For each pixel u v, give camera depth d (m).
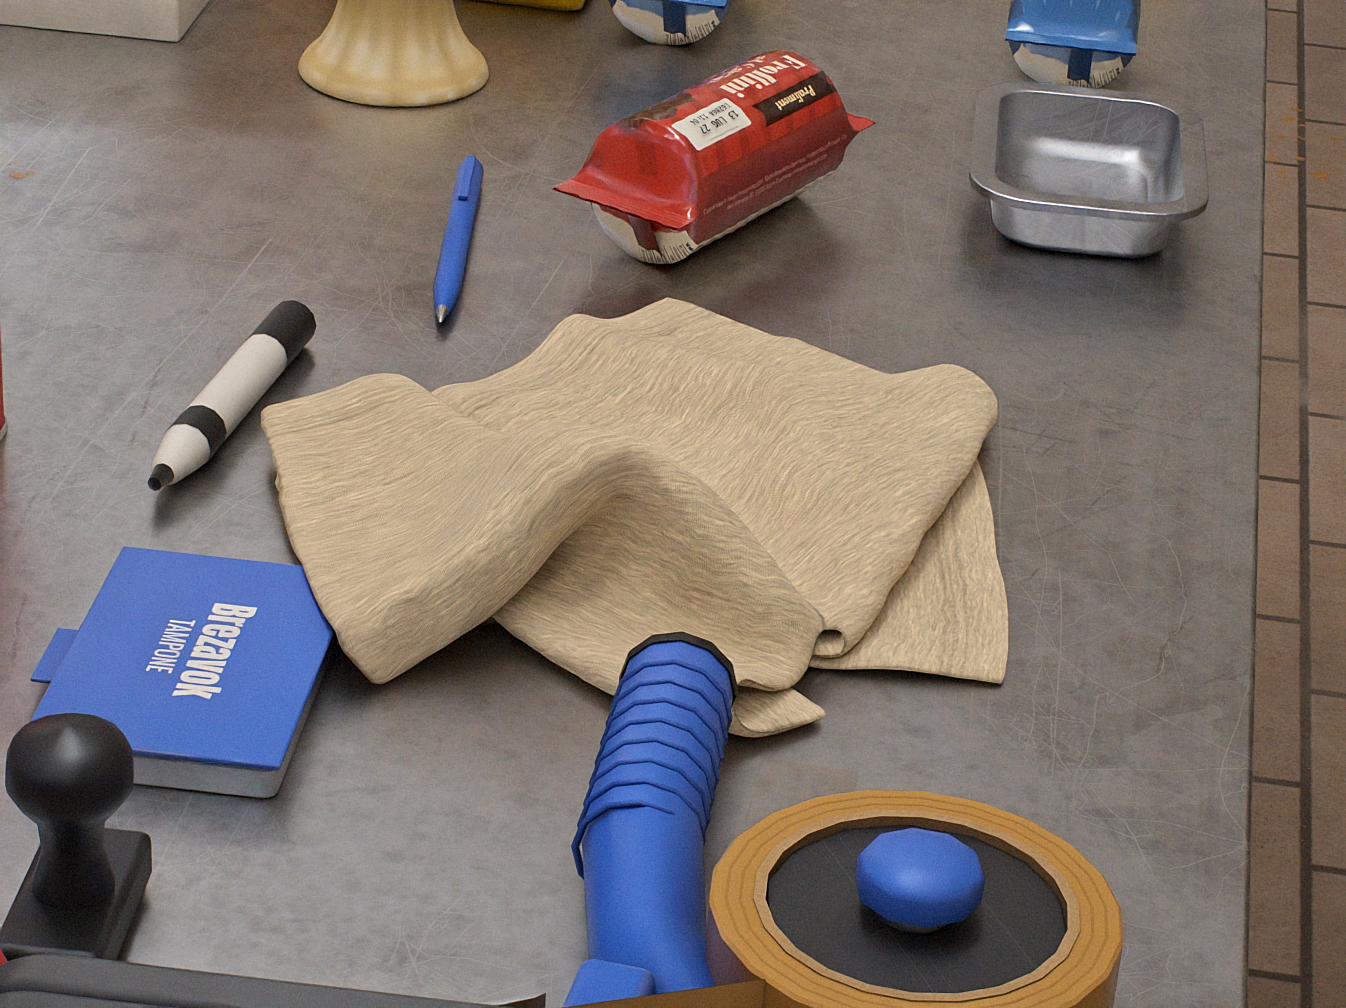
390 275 1.258
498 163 1.360
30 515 1.079
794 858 0.843
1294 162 3.708
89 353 1.185
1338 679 2.721
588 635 1.007
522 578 1.006
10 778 0.844
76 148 1.347
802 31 1.518
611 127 1.266
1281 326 3.321
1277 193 3.625
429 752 0.970
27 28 1.462
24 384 1.160
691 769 0.906
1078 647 1.046
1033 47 1.457
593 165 1.271
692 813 0.891
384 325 1.220
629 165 1.261
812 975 0.797
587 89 1.438
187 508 1.089
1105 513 1.126
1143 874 0.937
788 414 1.125
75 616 1.025
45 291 1.227
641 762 0.900
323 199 1.317
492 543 0.995
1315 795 2.564
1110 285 1.291
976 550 1.090
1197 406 1.202
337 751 0.967
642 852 0.864
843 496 1.081
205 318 1.216
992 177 1.307
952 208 1.348
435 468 1.081
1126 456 1.164
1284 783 2.577
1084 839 0.951
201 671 0.975
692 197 1.250
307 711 0.978
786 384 1.142
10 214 1.286
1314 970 2.362
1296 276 3.432
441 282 1.233
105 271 1.246
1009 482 1.141
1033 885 0.839
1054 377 1.216
